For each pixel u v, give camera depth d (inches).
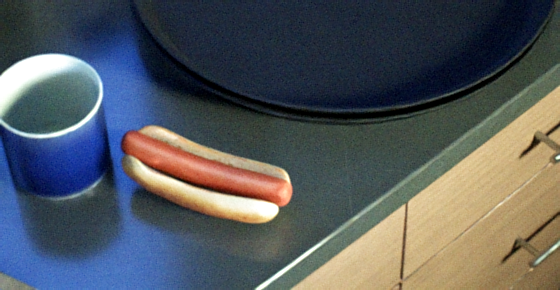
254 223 36.38
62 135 34.87
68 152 35.39
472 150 39.98
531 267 47.56
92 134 35.78
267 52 40.52
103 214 36.34
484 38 41.34
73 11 42.39
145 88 40.00
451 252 44.49
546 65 41.42
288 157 38.22
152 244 35.66
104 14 42.35
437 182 40.70
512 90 40.56
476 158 41.89
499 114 40.05
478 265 46.98
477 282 47.82
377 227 39.28
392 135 39.02
